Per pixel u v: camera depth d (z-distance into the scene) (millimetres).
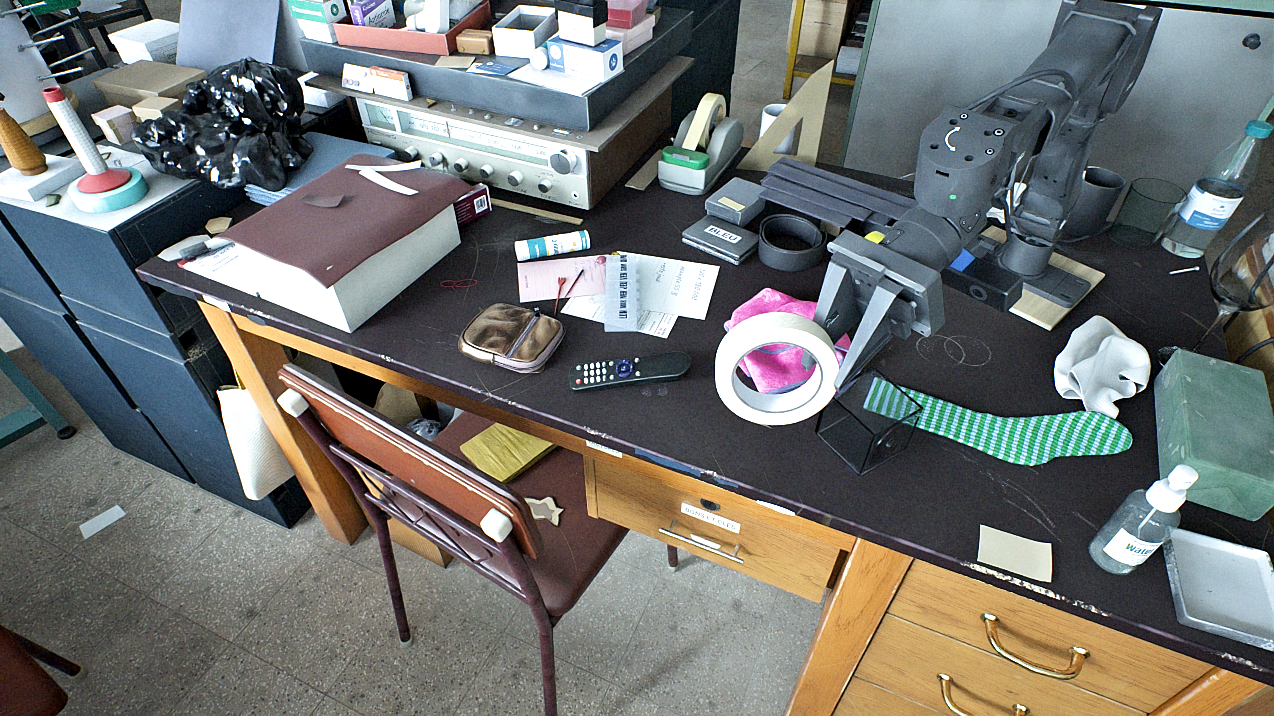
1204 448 760
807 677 1078
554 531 1104
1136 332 993
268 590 1513
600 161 1179
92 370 1470
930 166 544
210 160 1139
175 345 1220
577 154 1135
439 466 796
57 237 1144
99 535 1610
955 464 820
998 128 536
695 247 1143
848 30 3596
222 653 1413
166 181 1170
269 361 1217
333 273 906
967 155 533
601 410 880
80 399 1652
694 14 1662
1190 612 685
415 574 1542
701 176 1234
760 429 858
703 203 1242
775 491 791
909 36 1901
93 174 1094
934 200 569
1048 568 718
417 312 1019
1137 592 703
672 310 1022
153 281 1091
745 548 967
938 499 784
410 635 1418
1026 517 767
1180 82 1762
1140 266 1109
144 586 1518
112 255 1102
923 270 563
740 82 3531
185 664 1396
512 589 990
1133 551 685
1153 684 769
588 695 1356
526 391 904
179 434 1511
